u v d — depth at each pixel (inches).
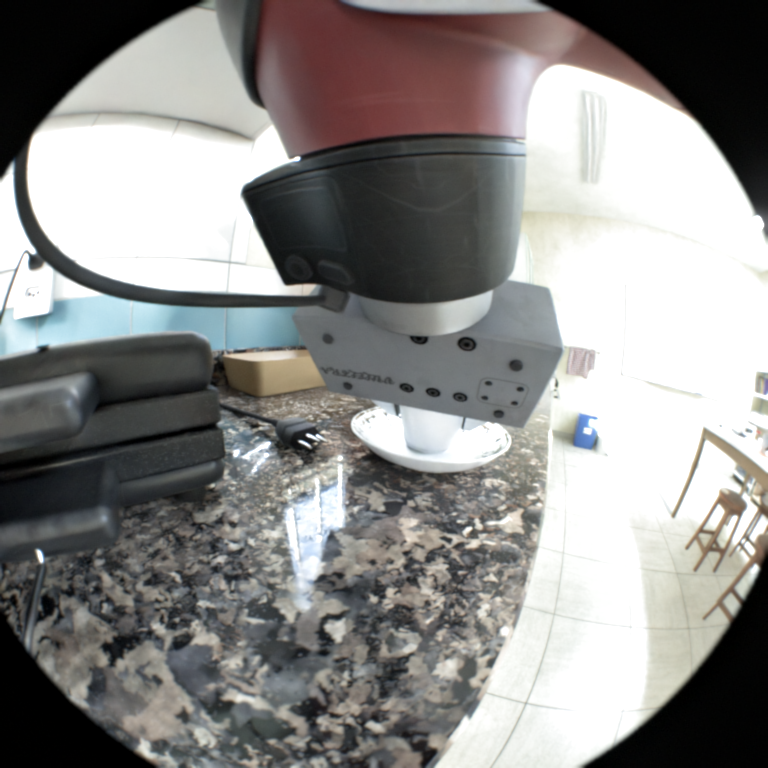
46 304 6.07
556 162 51.88
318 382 19.09
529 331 3.74
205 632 2.22
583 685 10.23
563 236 88.98
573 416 102.43
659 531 33.07
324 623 2.91
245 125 12.07
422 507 6.16
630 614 17.55
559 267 94.79
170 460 4.39
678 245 46.05
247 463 7.66
